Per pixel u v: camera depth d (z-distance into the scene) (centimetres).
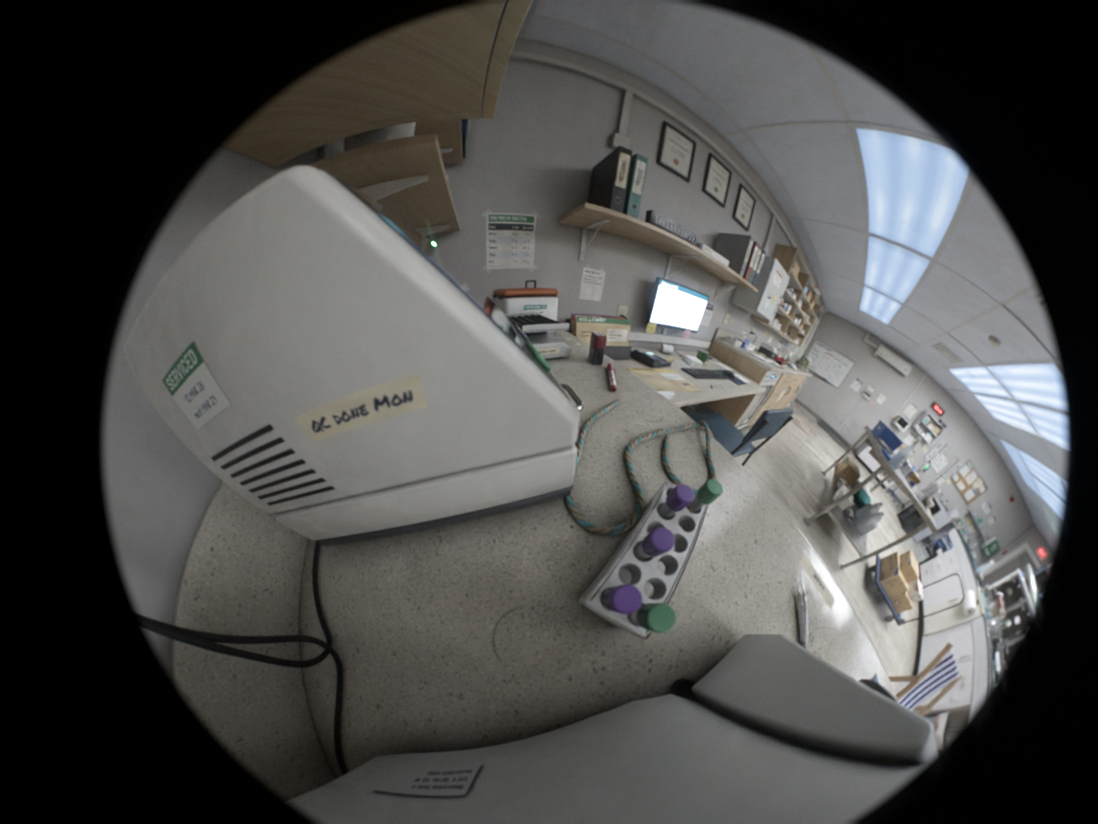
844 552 83.7
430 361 6.3
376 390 5.8
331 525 8.6
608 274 81.5
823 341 240.3
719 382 102.1
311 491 6.1
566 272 74.2
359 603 8.2
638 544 13.8
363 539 11.5
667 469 24.1
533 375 9.2
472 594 12.3
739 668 6.1
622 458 25.6
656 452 27.1
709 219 62.5
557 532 17.8
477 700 5.8
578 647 10.4
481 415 9.3
